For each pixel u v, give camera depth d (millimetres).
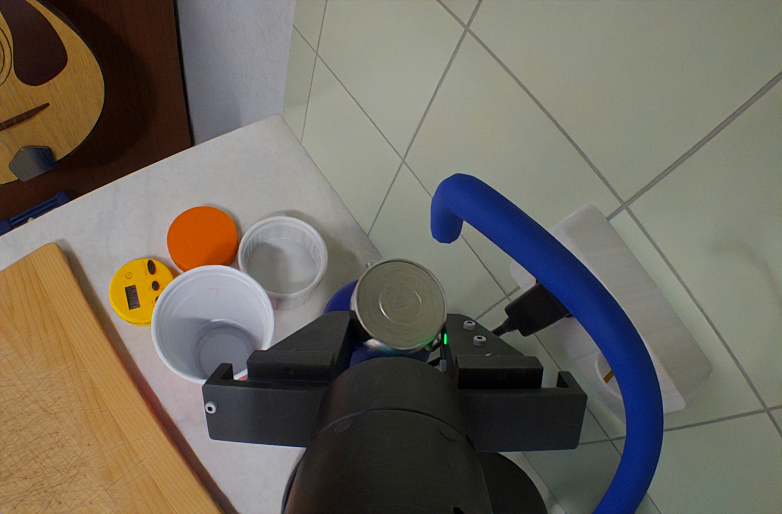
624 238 263
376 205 492
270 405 172
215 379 176
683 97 195
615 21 203
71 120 593
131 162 986
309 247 504
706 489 285
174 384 422
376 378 151
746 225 196
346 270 521
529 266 60
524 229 59
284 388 172
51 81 522
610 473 373
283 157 560
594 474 393
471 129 326
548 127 271
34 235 437
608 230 264
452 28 292
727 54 168
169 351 344
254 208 522
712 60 175
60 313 396
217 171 529
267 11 489
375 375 153
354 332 261
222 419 175
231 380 176
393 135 407
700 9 168
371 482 98
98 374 385
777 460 226
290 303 464
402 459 107
